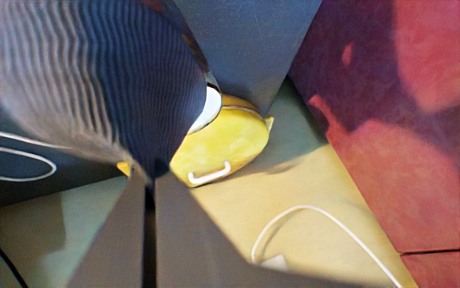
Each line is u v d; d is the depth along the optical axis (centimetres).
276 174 60.8
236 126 33.4
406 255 44.9
